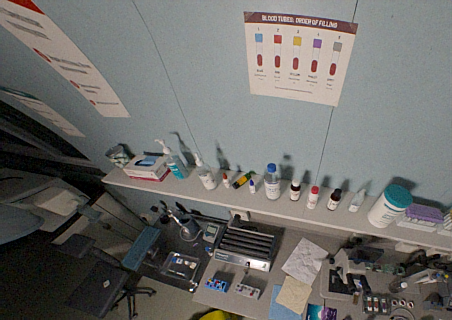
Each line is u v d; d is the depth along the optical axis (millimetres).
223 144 674
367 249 575
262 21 321
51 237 966
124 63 428
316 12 294
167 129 645
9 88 593
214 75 446
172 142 705
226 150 699
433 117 424
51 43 424
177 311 1494
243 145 662
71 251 905
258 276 960
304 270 1000
